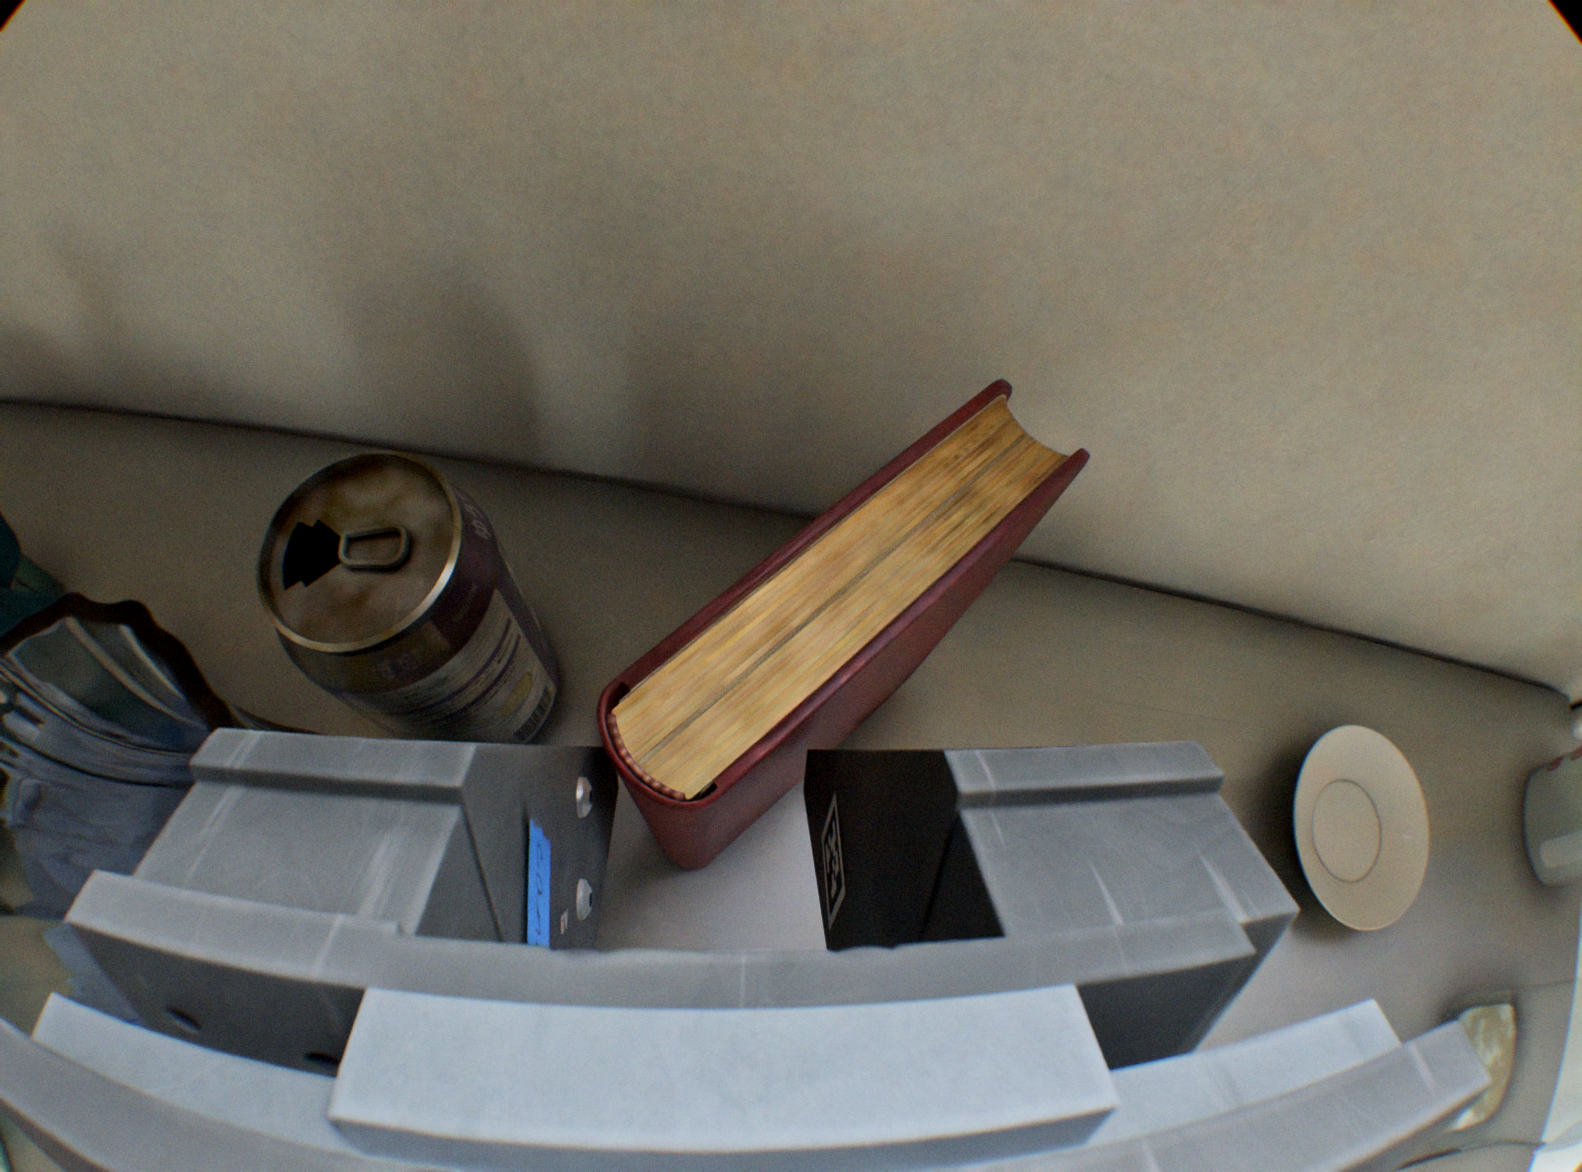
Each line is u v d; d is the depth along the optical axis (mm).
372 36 138
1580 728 355
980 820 56
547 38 142
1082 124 145
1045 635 312
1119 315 196
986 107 147
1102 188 160
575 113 161
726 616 125
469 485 310
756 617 126
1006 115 148
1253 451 235
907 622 125
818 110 155
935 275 197
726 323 227
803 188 177
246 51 136
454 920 50
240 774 51
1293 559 290
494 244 205
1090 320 200
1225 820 56
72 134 145
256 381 281
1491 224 125
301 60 142
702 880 259
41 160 150
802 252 197
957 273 195
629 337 239
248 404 299
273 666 269
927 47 136
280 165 175
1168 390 219
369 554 168
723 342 236
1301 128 128
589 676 284
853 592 129
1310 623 339
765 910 257
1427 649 339
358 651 157
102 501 285
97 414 304
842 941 102
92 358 268
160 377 282
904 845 71
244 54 136
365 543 169
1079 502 285
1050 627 314
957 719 294
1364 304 166
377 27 136
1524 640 306
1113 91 135
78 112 137
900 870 72
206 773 50
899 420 259
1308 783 285
